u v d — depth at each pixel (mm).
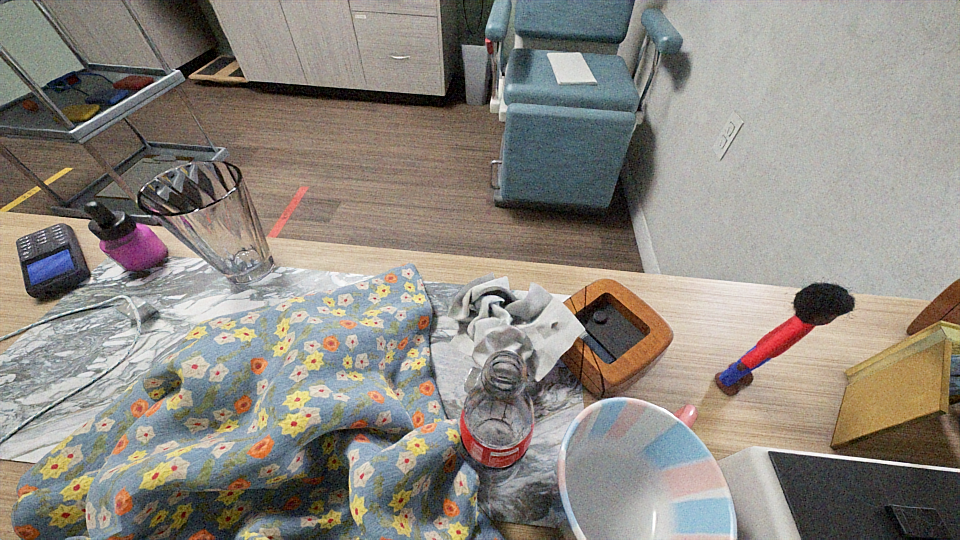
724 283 453
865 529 223
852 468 245
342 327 315
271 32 2040
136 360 358
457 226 1588
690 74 1245
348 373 302
